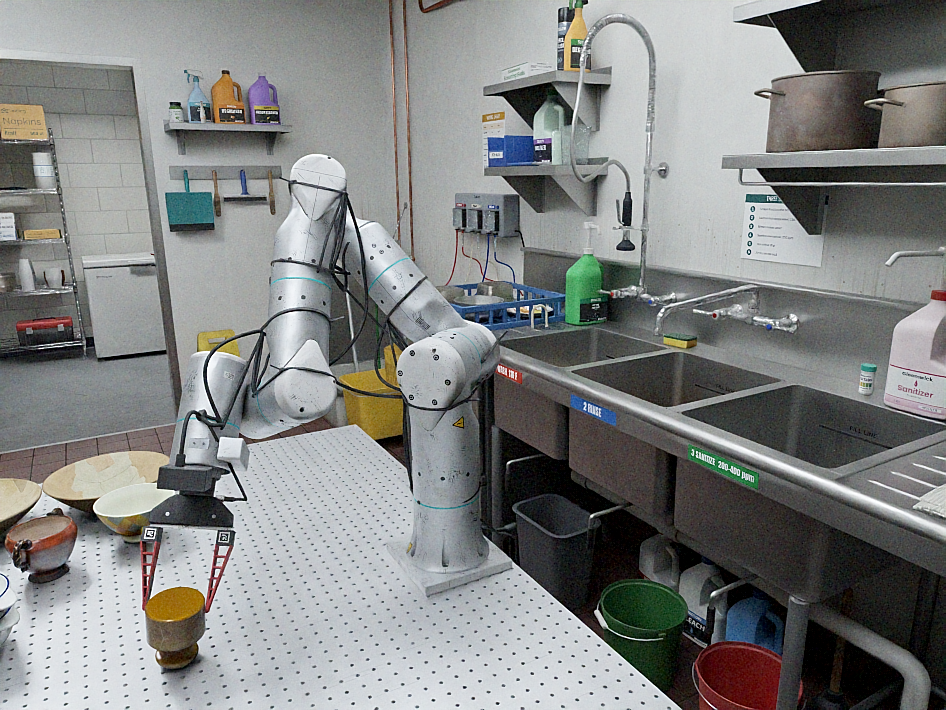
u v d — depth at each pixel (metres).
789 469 1.336
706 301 1.964
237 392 1.119
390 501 1.554
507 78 2.872
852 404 1.758
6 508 1.479
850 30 1.803
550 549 2.319
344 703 0.957
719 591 1.570
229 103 3.843
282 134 4.187
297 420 1.097
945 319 1.580
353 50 4.292
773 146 1.731
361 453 1.827
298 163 1.206
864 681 2.020
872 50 1.762
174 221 3.915
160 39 3.762
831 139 1.632
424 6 3.791
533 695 0.969
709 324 2.309
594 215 2.784
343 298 4.601
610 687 0.982
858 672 2.033
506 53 3.172
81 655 1.060
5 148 5.645
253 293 4.303
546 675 1.007
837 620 1.648
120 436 4.094
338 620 1.137
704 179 2.282
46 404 4.694
